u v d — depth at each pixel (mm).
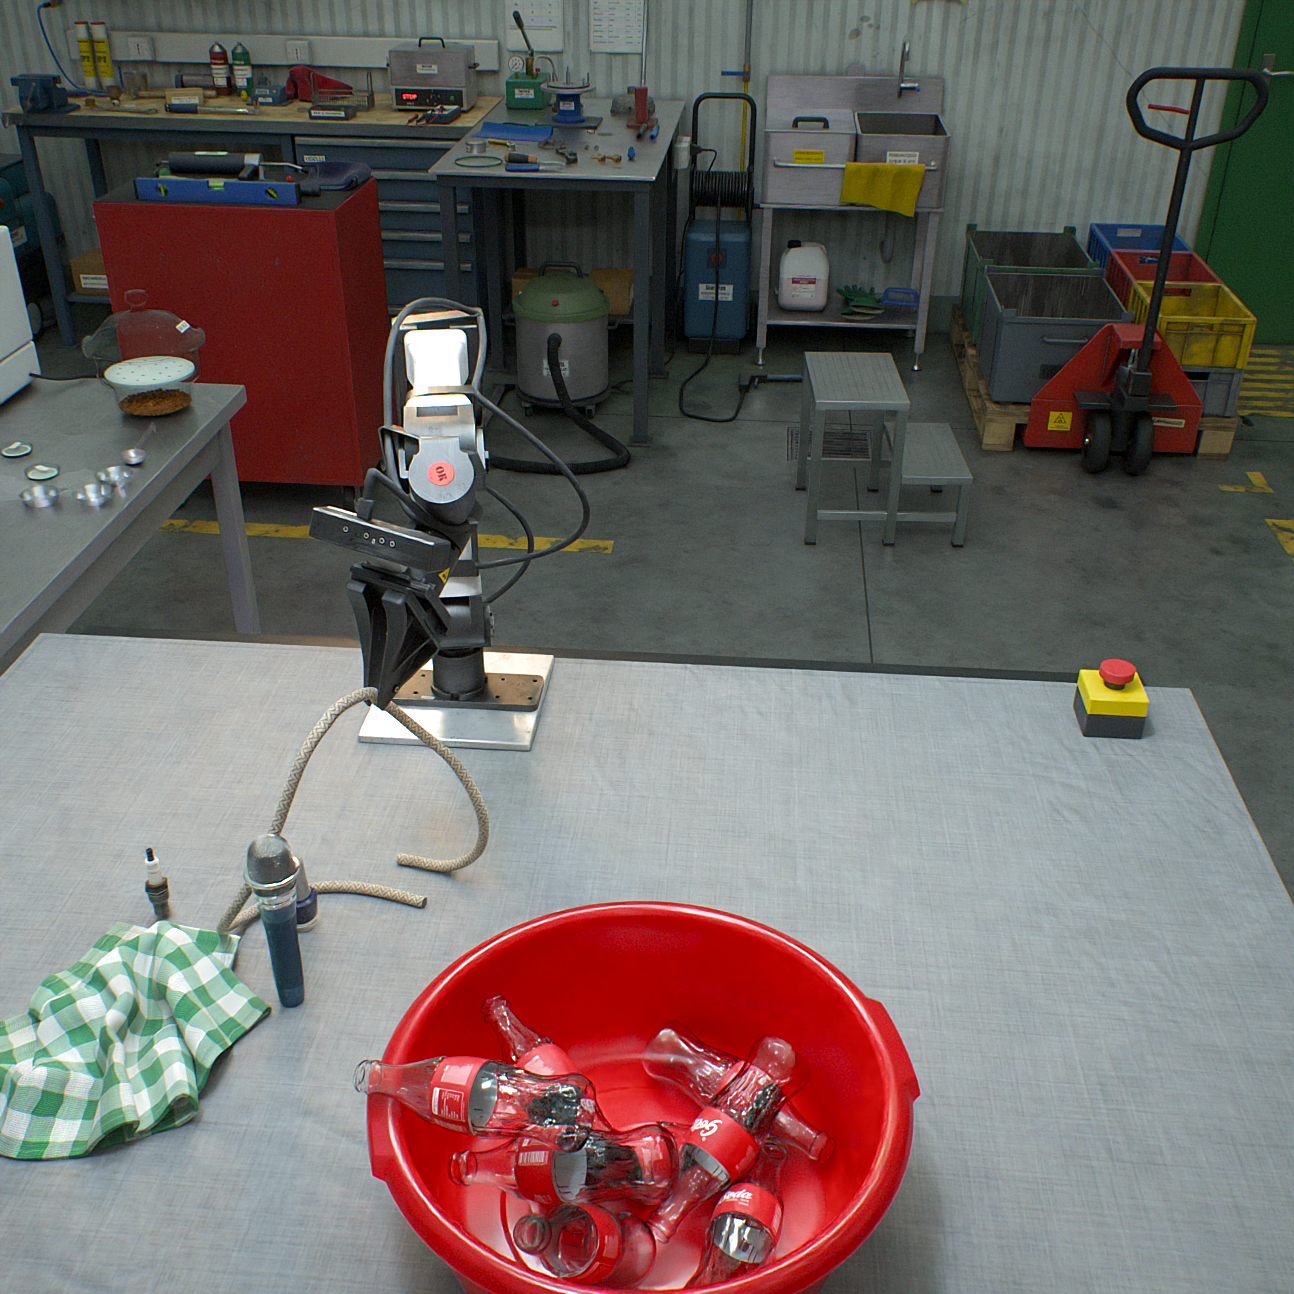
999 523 4222
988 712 1717
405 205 5093
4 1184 1116
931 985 1312
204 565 3946
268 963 1331
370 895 1416
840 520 4233
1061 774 1606
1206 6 5095
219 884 1429
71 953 1342
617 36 5316
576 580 3885
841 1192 1096
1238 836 1510
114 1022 1199
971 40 5215
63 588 2080
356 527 1208
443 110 4984
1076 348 4557
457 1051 1133
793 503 4336
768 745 1652
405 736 1641
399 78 5094
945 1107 1188
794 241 5377
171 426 2565
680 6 5255
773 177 5062
